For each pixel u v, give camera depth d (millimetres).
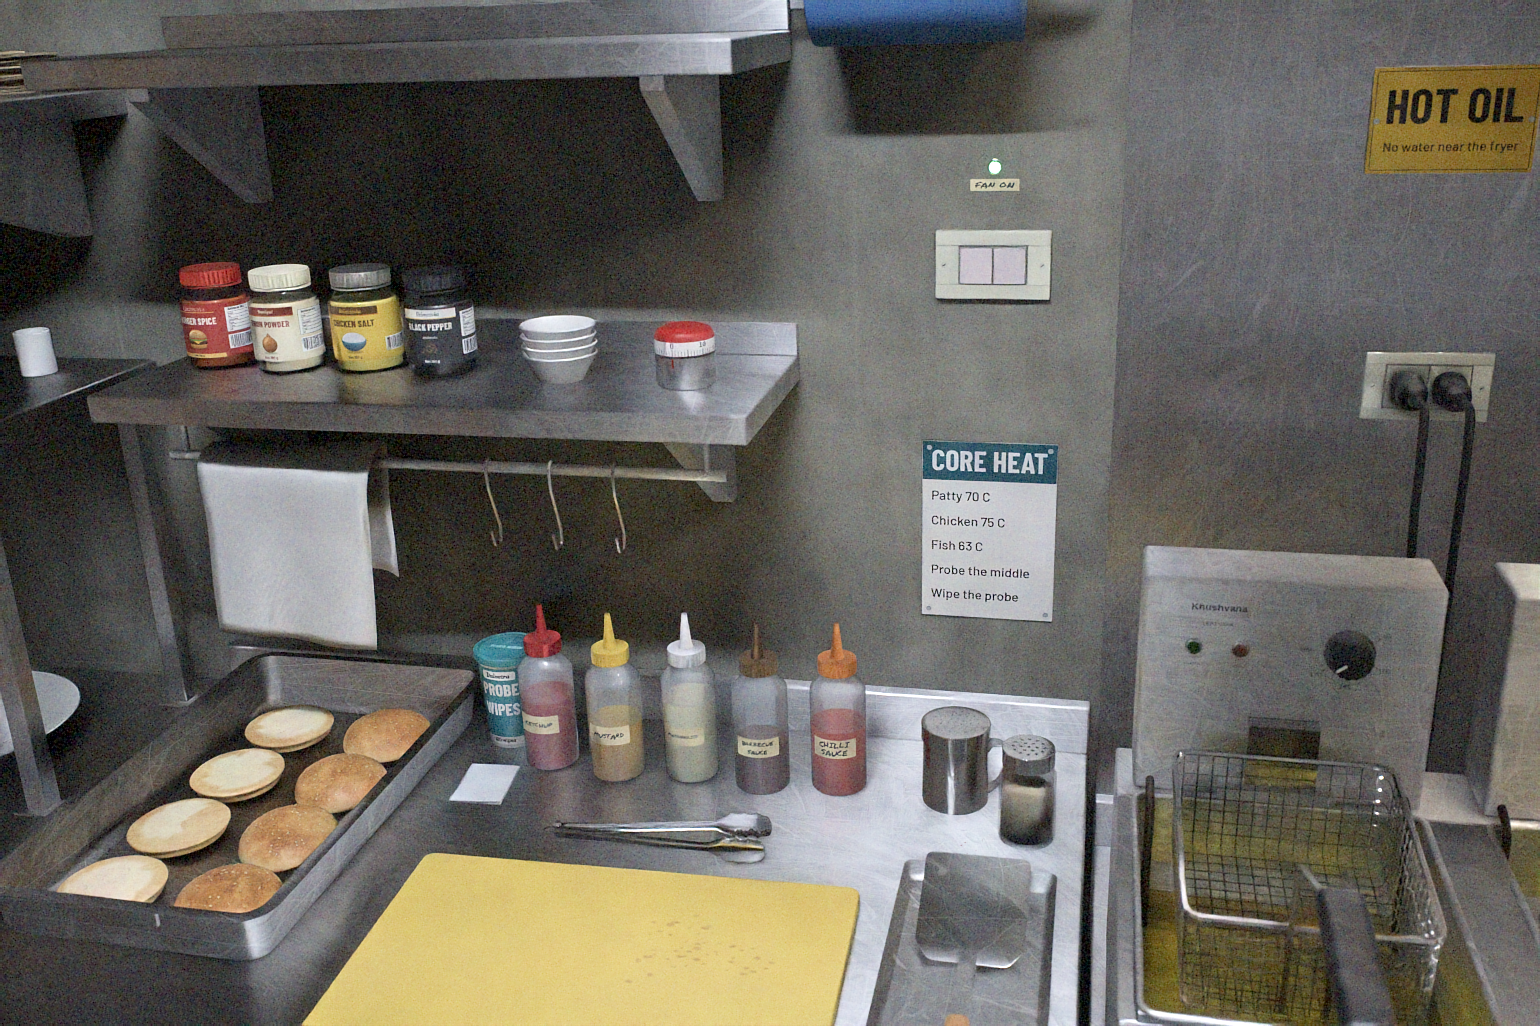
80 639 1947
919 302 1534
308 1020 1232
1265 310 1455
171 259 1721
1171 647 1280
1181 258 1457
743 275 1568
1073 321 1504
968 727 1518
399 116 1596
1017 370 1535
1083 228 1470
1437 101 1355
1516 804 1256
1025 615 1623
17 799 1630
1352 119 1379
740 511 1663
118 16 1632
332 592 1574
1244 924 1068
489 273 1635
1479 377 1425
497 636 1720
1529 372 1419
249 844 1475
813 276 1551
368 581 1566
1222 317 1467
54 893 1338
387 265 1566
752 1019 1214
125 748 1736
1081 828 1499
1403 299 1422
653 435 1380
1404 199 1392
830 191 1516
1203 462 1521
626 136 1546
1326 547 1522
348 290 1533
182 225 1702
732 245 1560
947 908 1336
